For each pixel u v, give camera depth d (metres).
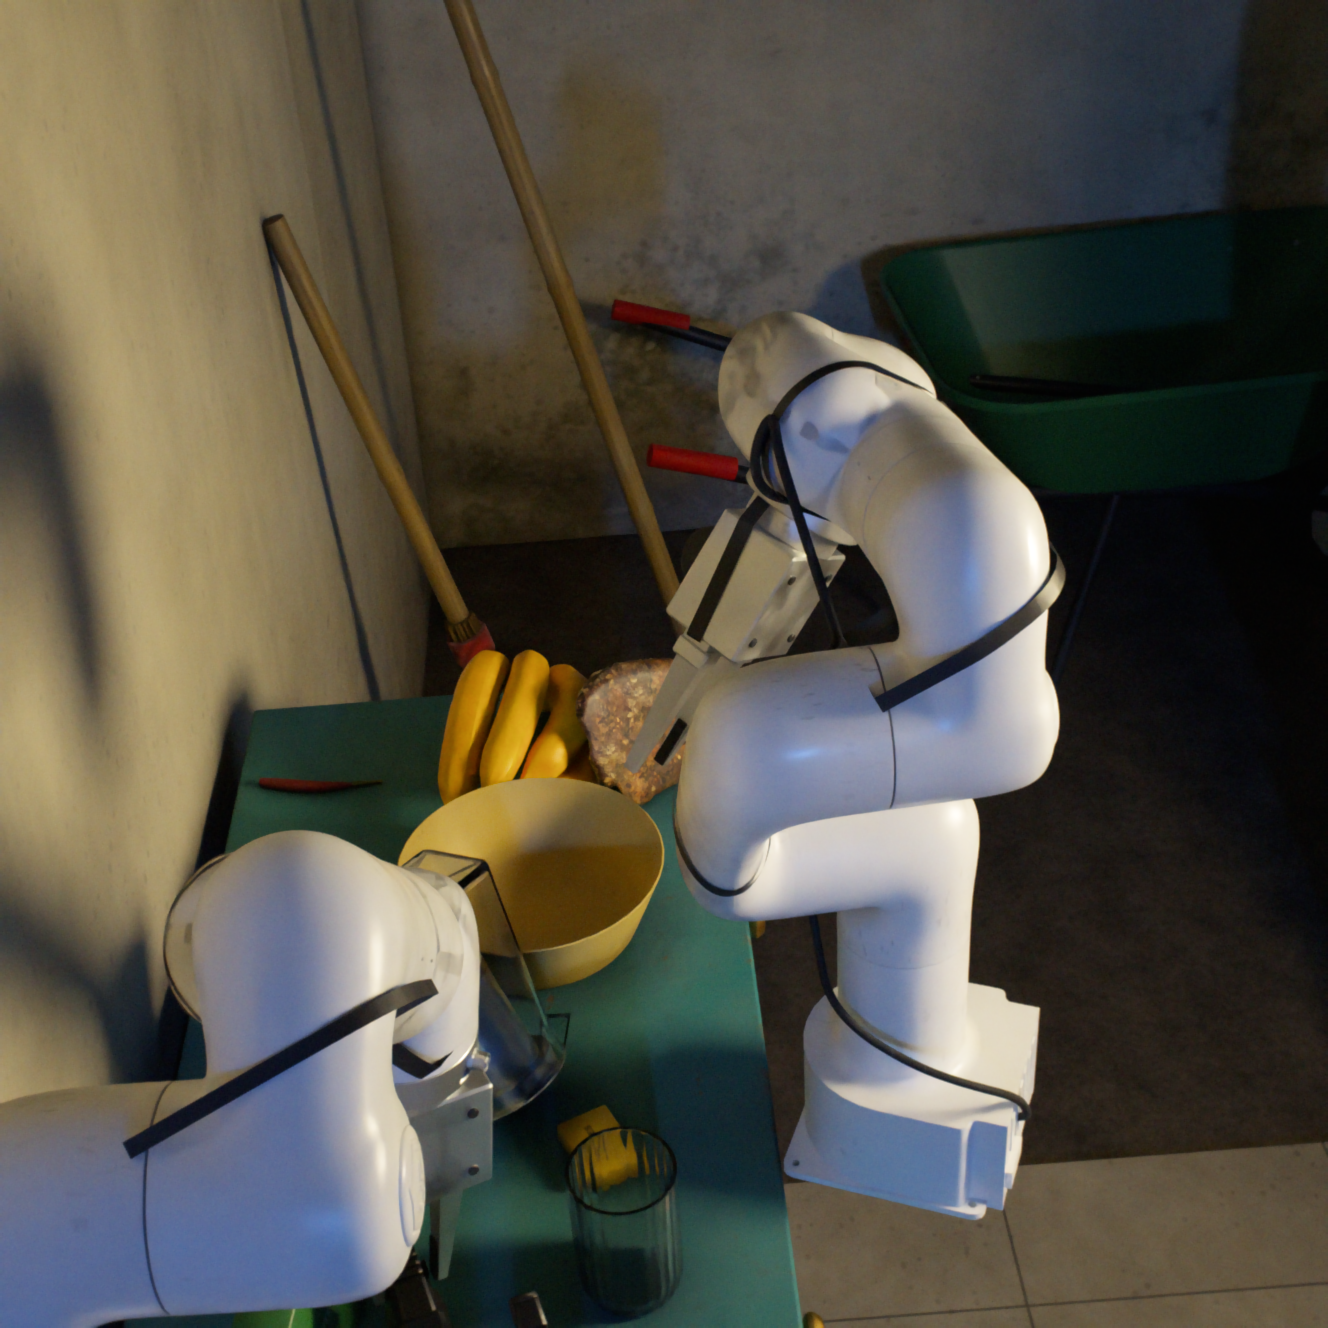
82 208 1.355
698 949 1.399
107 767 1.309
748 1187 1.214
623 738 1.520
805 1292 2.174
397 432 3.149
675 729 1.188
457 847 1.453
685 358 3.414
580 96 3.142
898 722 0.883
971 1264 2.191
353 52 2.957
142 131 1.550
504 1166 1.242
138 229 1.512
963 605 0.863
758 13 3.078
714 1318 1.135
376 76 3.110
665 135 3.185
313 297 2.100
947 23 3.099
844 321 3.386
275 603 1.966
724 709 0.895
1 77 1.193
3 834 1.089
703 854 0.984
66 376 1.283
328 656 2.275
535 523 3.591
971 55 3.130
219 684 1.676
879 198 3.261
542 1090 1.238
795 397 0.961
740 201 3.254
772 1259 1.167
